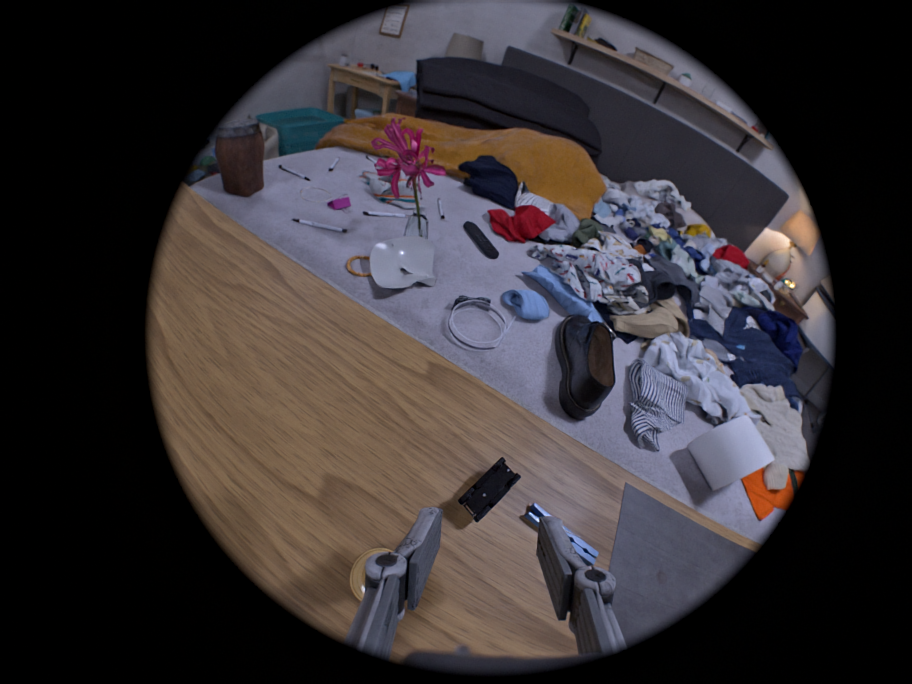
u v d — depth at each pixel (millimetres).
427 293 649
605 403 596
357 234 715
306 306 332
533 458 296
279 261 364
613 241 963
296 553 185
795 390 814
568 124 1520
